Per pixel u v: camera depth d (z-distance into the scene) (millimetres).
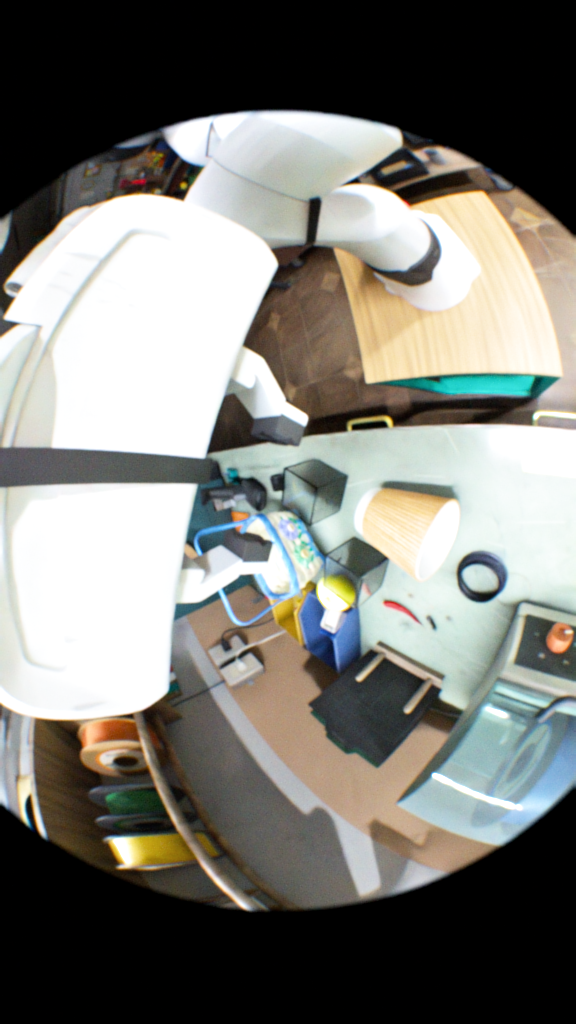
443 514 263
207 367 59
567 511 128
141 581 61
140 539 59
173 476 59
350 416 1250
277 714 470
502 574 205
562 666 82
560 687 67
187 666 659
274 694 533
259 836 149
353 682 388
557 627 112
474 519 233
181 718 463
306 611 555
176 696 535
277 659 654
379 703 328
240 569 97
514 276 107
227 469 743
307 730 413
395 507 253
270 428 96
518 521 184
